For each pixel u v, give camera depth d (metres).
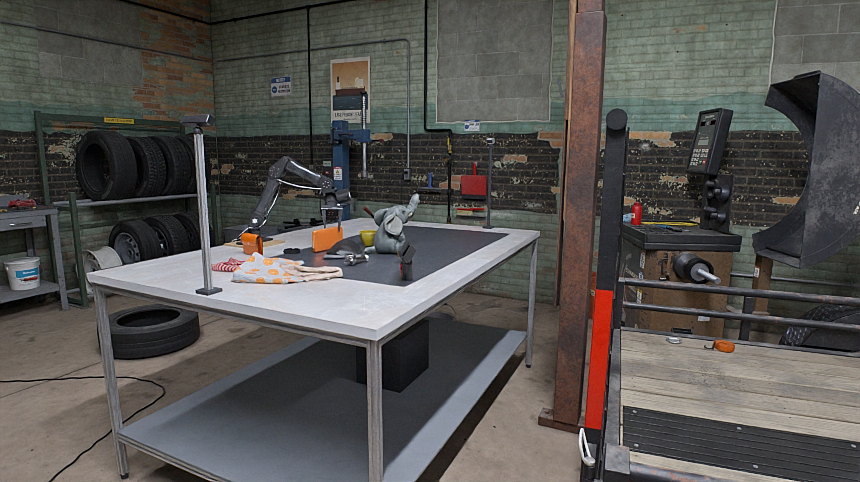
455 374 2.470
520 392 2.753
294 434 1.912
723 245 3.048
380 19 4.729
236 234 5.382
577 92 2.081
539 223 4.361
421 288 1.643
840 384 1.848
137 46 4.907
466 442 2.261
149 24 5.021
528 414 2.515
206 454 1.764
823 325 2.158
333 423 1.998
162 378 2.848
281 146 5.518
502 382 2.876
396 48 4.704
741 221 3.665
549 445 2.239
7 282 4.056
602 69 2.061
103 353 1.843
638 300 3.286
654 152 3.859
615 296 1.078
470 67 4.413
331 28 4.989
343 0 4.835
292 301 1.479
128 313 3.430
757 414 1.636
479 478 2.002
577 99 2.086
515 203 4.429
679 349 2.217
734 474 1.318
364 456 1.778
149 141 4.604
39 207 3.880
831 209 2.509
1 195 3.965
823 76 2.398
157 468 2.015
